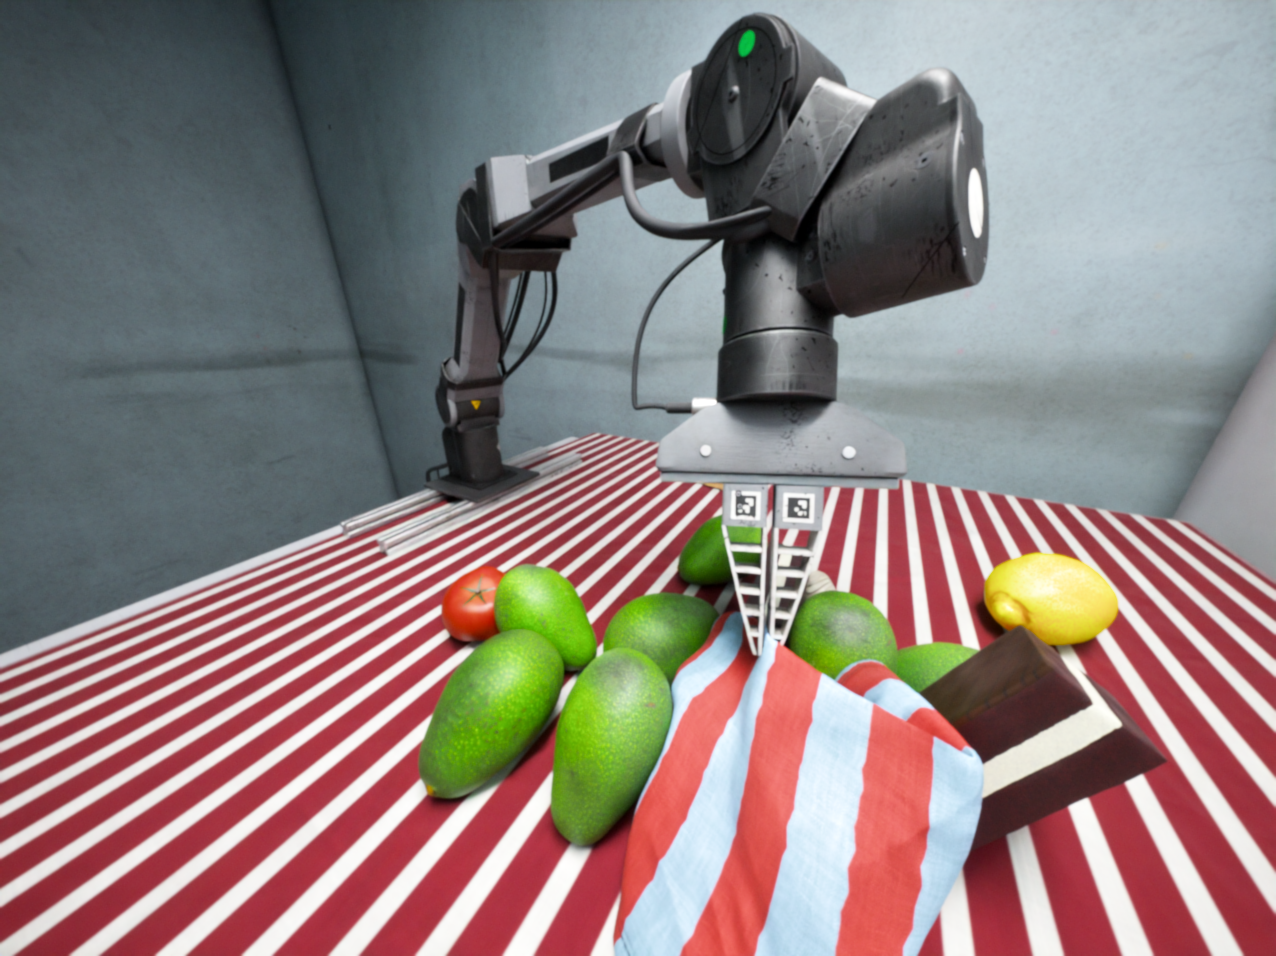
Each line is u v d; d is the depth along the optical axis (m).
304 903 0.195
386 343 1.464
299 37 1.176
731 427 0.207
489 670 0.238
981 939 0.181
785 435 0.200
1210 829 0.218
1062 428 0.662
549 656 0.260
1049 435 0.672
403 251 1.264
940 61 0.592
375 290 1.394
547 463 0.789
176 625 0.376
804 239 0.183
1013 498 0.614
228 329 1.238
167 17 1.041
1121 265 0.574
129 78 1.007
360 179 1.249
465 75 0.963
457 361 0.529
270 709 0.293
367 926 0.187
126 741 0.272
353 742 0.269
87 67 0.954
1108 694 0.177
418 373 1.433
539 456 0.803
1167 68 0.503
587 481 0.699
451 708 0.230
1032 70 0.554
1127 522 0.540
